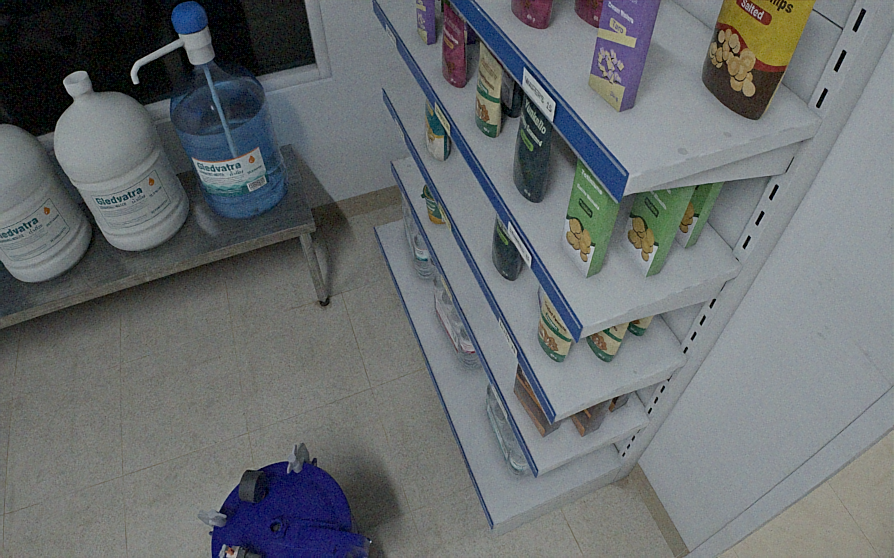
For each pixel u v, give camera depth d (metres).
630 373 1.019
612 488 1.549
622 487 1.550
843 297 0.737
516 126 1.054
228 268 2.054
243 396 1.720
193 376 1.762
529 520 1.465
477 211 1.289
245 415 1.680
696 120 0.619
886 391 0.701
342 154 2.003
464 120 1.065
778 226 0.786
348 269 2.056
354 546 1.065
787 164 0.695
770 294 0.875
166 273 1.532
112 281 1.473
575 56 0.704
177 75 1.613
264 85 1.718
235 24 1.581
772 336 0.894
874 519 1.466
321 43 1.697
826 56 0.608
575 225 0.793
